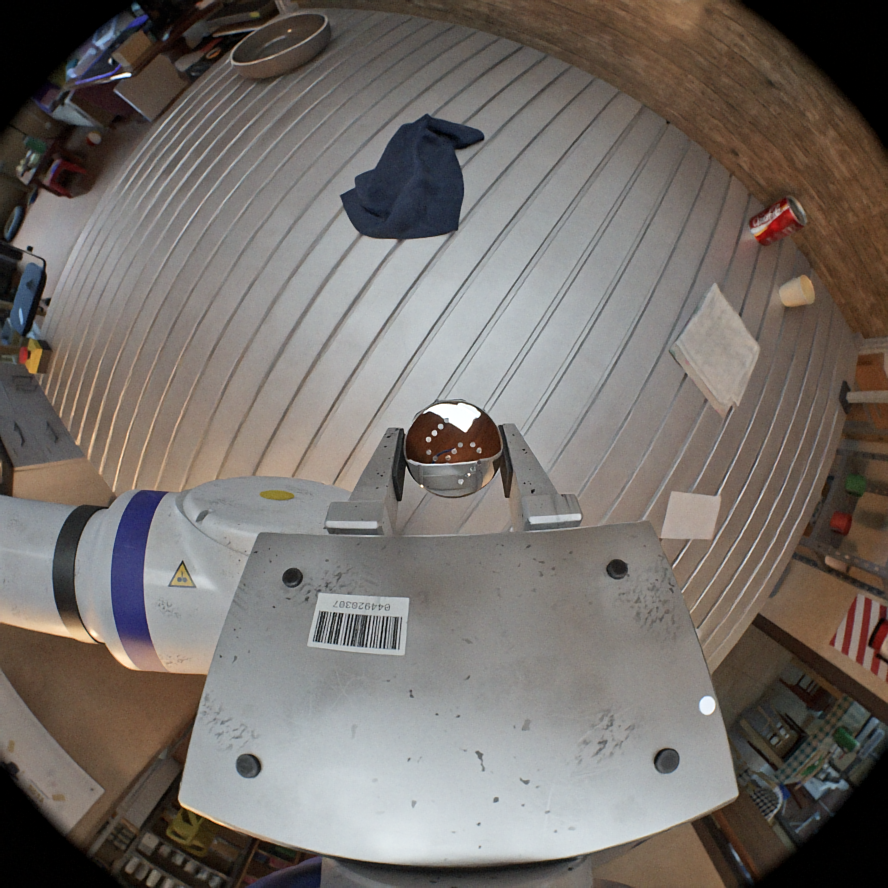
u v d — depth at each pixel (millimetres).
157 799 1158
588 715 53
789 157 239
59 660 501
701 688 51
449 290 427
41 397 854
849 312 365
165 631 151
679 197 395
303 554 91
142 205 418
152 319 440
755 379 420
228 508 200
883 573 419
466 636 71
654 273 413
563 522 102
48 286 1298
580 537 91
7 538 106
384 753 50
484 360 435
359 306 432
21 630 439
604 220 409
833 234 278
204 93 388
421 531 457
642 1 150
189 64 634
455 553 90
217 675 61
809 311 398
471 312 429
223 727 50
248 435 453
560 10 243
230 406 450
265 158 409
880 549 564
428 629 73
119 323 442
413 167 400
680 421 433
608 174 398
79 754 323
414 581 84
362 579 85
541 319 428
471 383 438
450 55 375
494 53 371
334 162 410
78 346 449
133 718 571
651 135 381
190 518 182
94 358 450
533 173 404
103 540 146
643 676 57
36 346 403
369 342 436
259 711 55
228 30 494
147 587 151
